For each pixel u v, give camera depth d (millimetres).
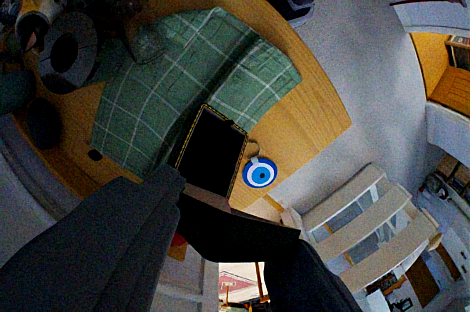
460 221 717
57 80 77
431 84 805
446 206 1065
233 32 156
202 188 98
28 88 111
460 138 570
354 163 1240
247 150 239
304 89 197
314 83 192
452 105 582
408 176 1423
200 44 162
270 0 480
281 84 186
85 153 220
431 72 736
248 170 251
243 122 210
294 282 52
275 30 157
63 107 172
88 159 226
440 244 1342
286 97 202
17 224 83
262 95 191
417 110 974
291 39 163
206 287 309
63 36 59
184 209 54
